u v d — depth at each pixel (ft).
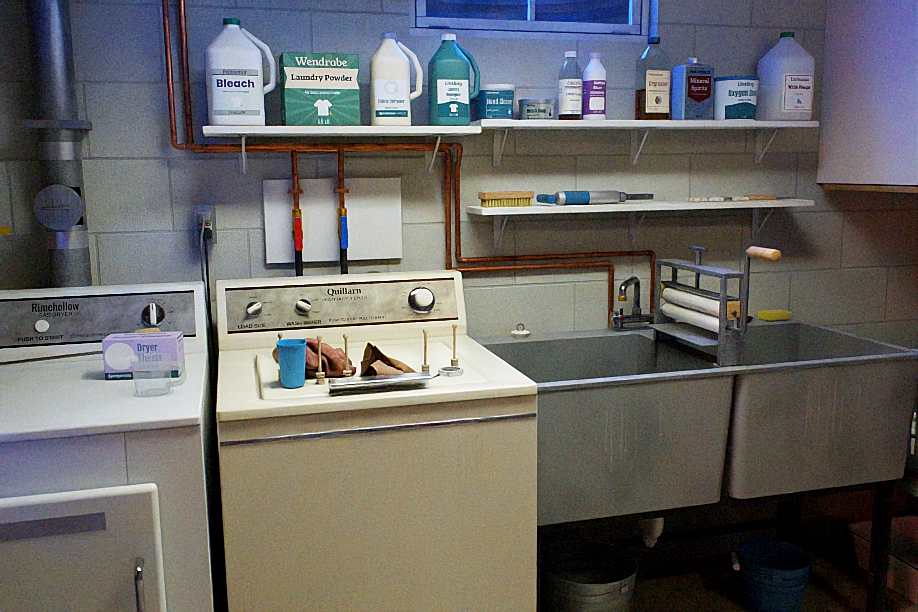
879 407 7.571
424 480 5.909
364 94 7.929
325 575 5.823
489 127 7.895
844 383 7.412
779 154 9.211
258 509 5.625
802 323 9.126
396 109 7.382
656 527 8.614
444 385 6.044
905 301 9.970
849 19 8.753
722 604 8.703
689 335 7.629
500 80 8.255
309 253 7.958
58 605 5.202
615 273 8.909
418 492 5.911
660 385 6.915
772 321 9.225
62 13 6.889
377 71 7.319
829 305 9.692
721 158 9.030
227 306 7.276
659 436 7.013
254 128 7.026
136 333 6.444
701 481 7.219
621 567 8.224
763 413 7.246
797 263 9.489
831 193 9.465
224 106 6.974
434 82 7.469
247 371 6.488
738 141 9.053
